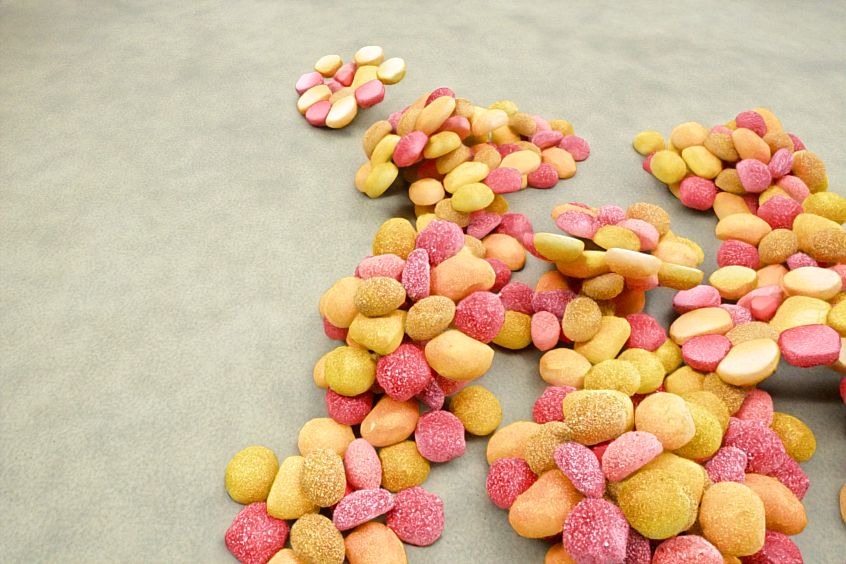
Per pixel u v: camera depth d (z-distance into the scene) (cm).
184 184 40.5
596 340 29.0
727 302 34.2
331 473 23.8
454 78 51.8
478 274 26.3
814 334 26.0
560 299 30.9
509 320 30.8
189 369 30.0
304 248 36.4
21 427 27.5
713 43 58.3
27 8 60.0
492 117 36.7
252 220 38.1
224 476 26.2
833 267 32.1
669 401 22.8
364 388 26.2
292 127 45.7
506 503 23.9
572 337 29.1
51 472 26.1
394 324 26.0
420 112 37.2
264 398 29.0
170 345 31.1
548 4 63.9
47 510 24.9
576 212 31.8
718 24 61.6
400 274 27.6
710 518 21.3
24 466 26.2
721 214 38.5
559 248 27.4
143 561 23.6
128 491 25.6
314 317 32.6
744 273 32.1
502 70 53.1
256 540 23.2
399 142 35.6
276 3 62.1
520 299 32.2
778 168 36.9
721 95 51.1
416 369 25.2
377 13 61.0
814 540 24.8
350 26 58.6
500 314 25.4
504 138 42.7
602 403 22.8
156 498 25.4
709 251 37.2
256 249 36.2
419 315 25.6
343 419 26.6
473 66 53.4
